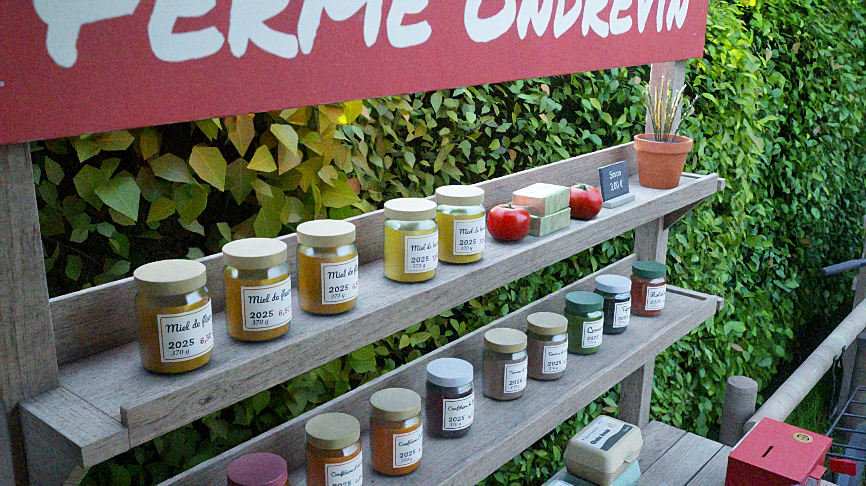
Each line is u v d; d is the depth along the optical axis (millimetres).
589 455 1603
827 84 3624
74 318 835
